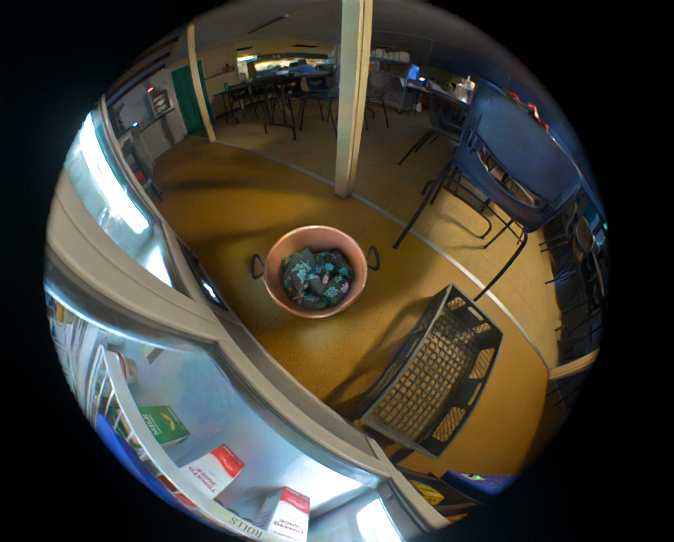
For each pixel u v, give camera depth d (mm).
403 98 2209
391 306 706
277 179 1121
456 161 467
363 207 981
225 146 1569
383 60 1694
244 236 874
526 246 928
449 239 891
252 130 1797
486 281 759
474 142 324
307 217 935
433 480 210
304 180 1107
